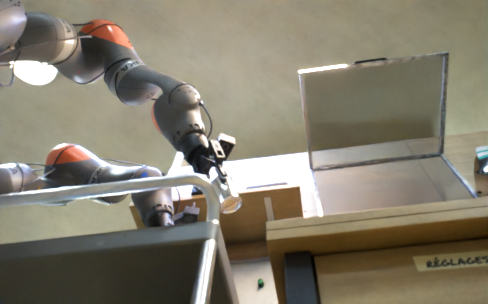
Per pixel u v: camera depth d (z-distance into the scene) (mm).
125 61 1129
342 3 2112
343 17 2145
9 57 926
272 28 2172
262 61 2258
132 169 1248
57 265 613
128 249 599
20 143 2501
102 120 2428
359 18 2148
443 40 2204
